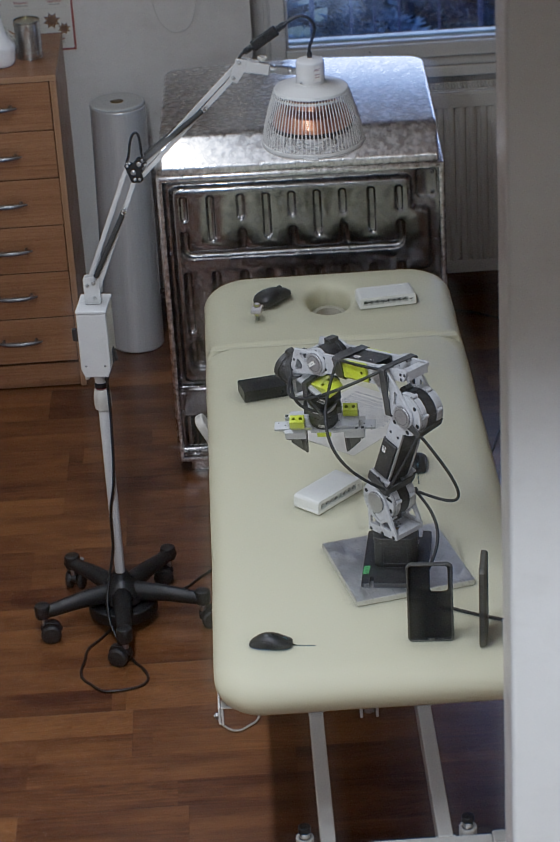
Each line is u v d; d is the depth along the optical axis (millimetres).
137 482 6391
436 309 5719
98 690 5469
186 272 6150
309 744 5230
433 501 4849
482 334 7126
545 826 2066
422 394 4378
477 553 4648
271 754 5204
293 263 6142
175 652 5605
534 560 1939
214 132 6040
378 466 4492
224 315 5757
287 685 4288
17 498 6346
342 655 4340
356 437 4688
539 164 1778
